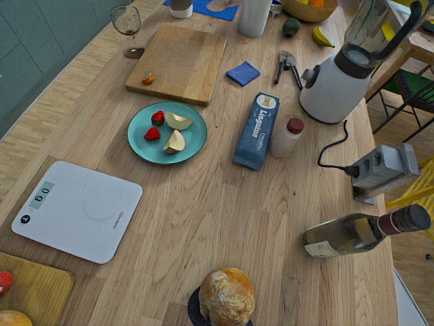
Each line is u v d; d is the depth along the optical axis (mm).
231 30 779
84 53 1929
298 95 648
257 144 494
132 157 472
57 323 306
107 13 2037
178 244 398
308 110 594
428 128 2093
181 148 467
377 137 1901
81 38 1880
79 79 1761
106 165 454
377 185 447
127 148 481
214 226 423
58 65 1718
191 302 346
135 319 332
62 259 357
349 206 485
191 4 755
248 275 387
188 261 386
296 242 428
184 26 752
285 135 457
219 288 307
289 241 428
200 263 387
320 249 351
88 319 322
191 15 797
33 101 1578
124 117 521
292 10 855
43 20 1393
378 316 377
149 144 486
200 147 484
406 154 389
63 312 321
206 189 459
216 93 603
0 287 286
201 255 394
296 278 395
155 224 410
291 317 362
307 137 569
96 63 1881
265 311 362
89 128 493
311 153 544
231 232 422
